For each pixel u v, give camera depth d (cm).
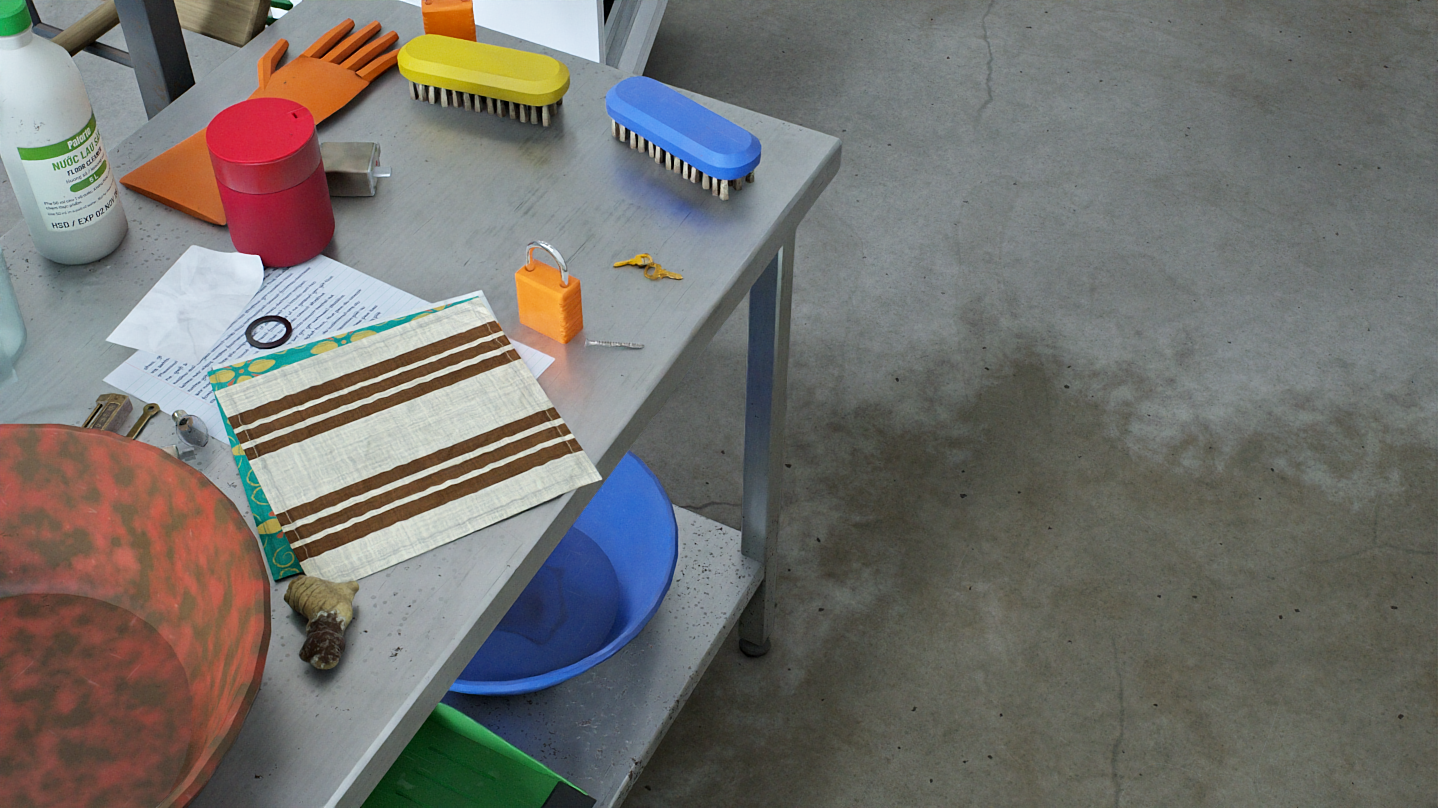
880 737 202.4
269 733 110.1
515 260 143.9
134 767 107.9
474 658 185.9
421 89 159.1
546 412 130.4
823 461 234.3
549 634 188.3
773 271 163.4
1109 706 205.8
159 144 155.1
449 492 124.5
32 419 130.2
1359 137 288.5
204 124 157.4
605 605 191.3
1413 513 228.2
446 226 147.0
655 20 288.3
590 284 141.7
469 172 152.5
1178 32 311.2
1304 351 250.7
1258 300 258.7
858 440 237.2
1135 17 314.7
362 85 160.1
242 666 102.3
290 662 114.1
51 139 133.4
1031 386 245.1
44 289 140.8
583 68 164.3
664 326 138.1
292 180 136.0
